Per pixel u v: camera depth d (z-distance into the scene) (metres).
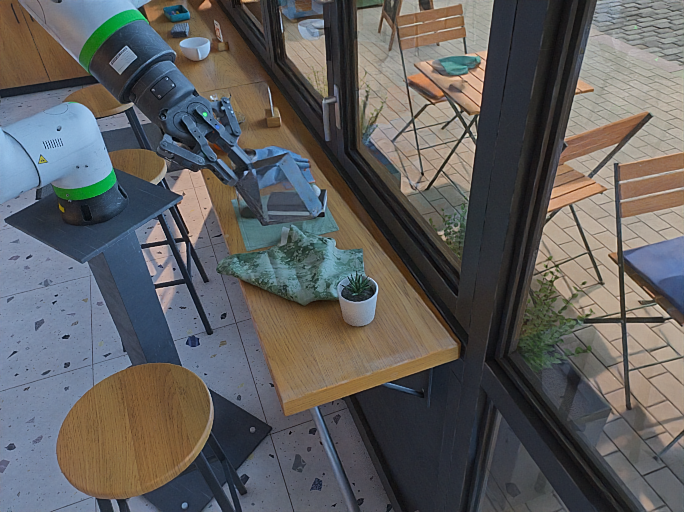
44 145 1.161
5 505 1.900
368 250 1.161
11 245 3.010
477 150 0.756
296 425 2.074
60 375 2.312
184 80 0.748
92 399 1.289
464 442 1.073
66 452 1.189
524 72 0.619
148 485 1.125
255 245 1.190
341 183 1.364
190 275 2.330
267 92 1.799
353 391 0.929
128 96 0.757
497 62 0.664
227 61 2.022
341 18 1.148
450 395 1.078
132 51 0.708
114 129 4.017
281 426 2.074
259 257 1.147
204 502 1.855
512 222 0.729
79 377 2.299
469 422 1.023
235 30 2.280
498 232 0.755
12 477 1.976
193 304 2.595
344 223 1.237
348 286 1.000
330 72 1.277
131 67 0.709
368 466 1.937
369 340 0.971
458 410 1.059
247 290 1.084
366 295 0.959
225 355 2.349
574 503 0.754
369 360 0.937
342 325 1.001
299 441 2.023
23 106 4.380
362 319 0.983
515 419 0.850
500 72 0.664
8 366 2.364
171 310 2.572
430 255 1.026
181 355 2.361
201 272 2.655
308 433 2.046
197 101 0.773
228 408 2.131
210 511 1.844
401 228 1.102
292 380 0.913
